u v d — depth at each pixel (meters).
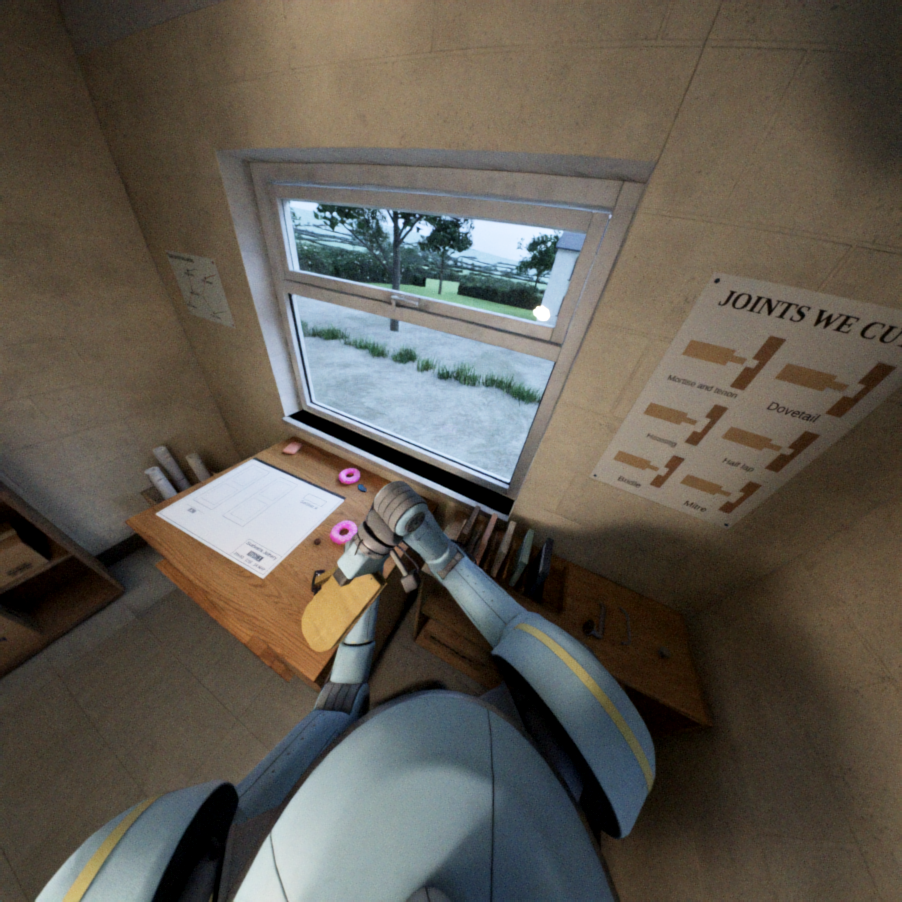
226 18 0.603
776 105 0.370
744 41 0.353
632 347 0.616
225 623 0.753
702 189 0.449
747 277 0.479
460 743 0.220
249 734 1.076
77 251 1.024
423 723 0.231
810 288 0.451
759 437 0.592
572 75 0.442
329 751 0.222
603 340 0.634
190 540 0.900
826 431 0.535
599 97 0.443
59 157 0.897
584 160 0.508
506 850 0.172
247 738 1.066
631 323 0.594
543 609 0.887
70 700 1.045
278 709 1.155
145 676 1.157
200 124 0.781
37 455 1.117
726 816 0.601
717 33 0.359
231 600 0.774
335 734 0.424
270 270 1.101
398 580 1.100
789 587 0.676
